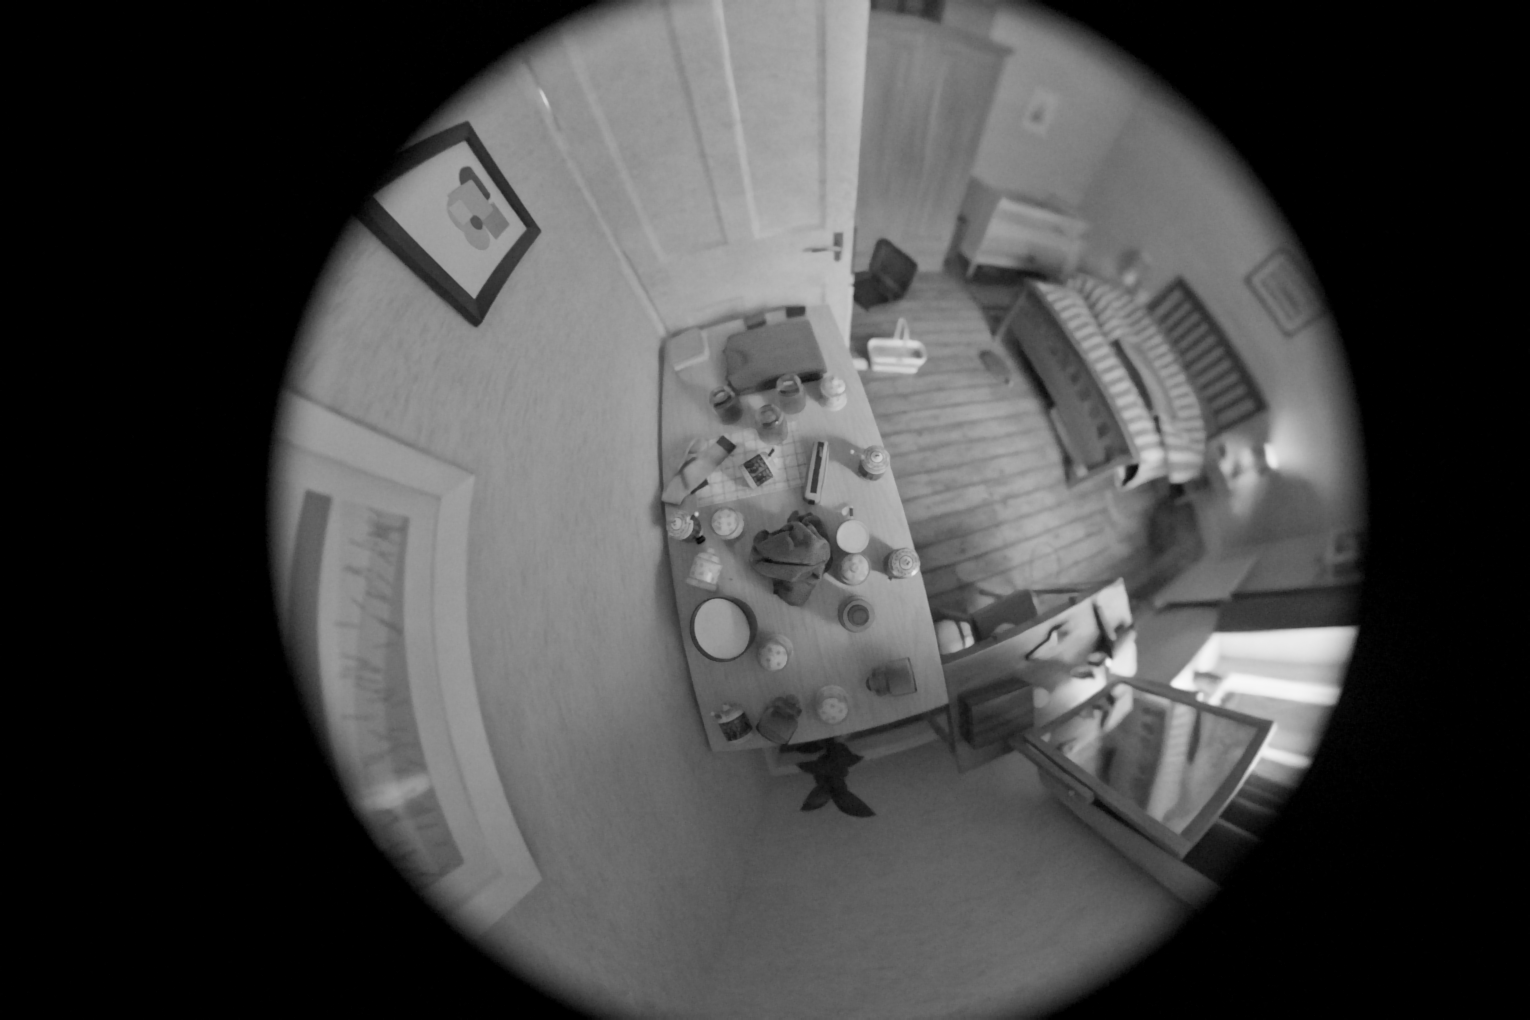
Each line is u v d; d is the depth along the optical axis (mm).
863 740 1314
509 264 260
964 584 1549
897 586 807
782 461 900
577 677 380
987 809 615
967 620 1220
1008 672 756
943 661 837
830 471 892
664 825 394
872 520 854
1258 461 820
